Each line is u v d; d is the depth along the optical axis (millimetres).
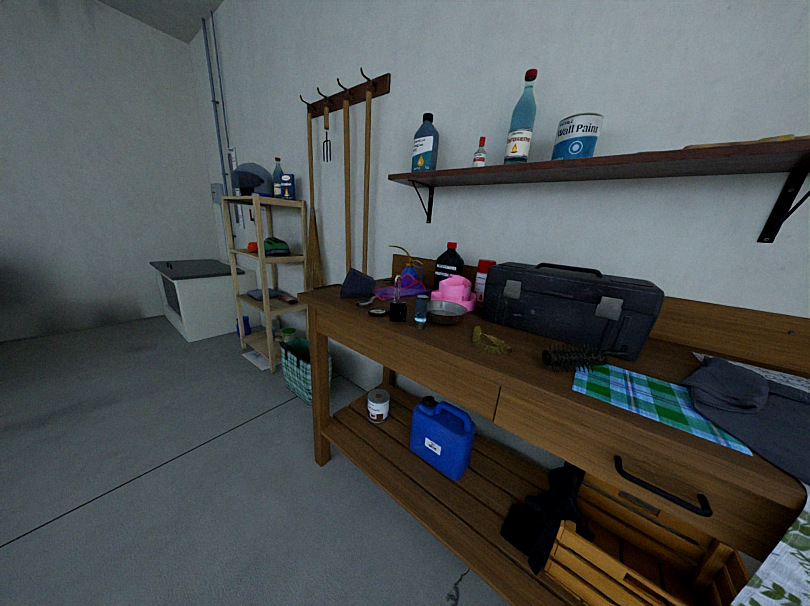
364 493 1092
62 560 823
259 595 777
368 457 1016
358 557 882
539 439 517
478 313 873
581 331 645
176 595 766
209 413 1464
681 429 388
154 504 996
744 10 580
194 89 2557
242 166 1691
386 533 956
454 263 994
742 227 640
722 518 371
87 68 2050
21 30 1807
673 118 675
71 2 1931
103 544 868
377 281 1252
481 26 907
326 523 974
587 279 623
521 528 809
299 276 2022
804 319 599
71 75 2002
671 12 644
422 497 881
